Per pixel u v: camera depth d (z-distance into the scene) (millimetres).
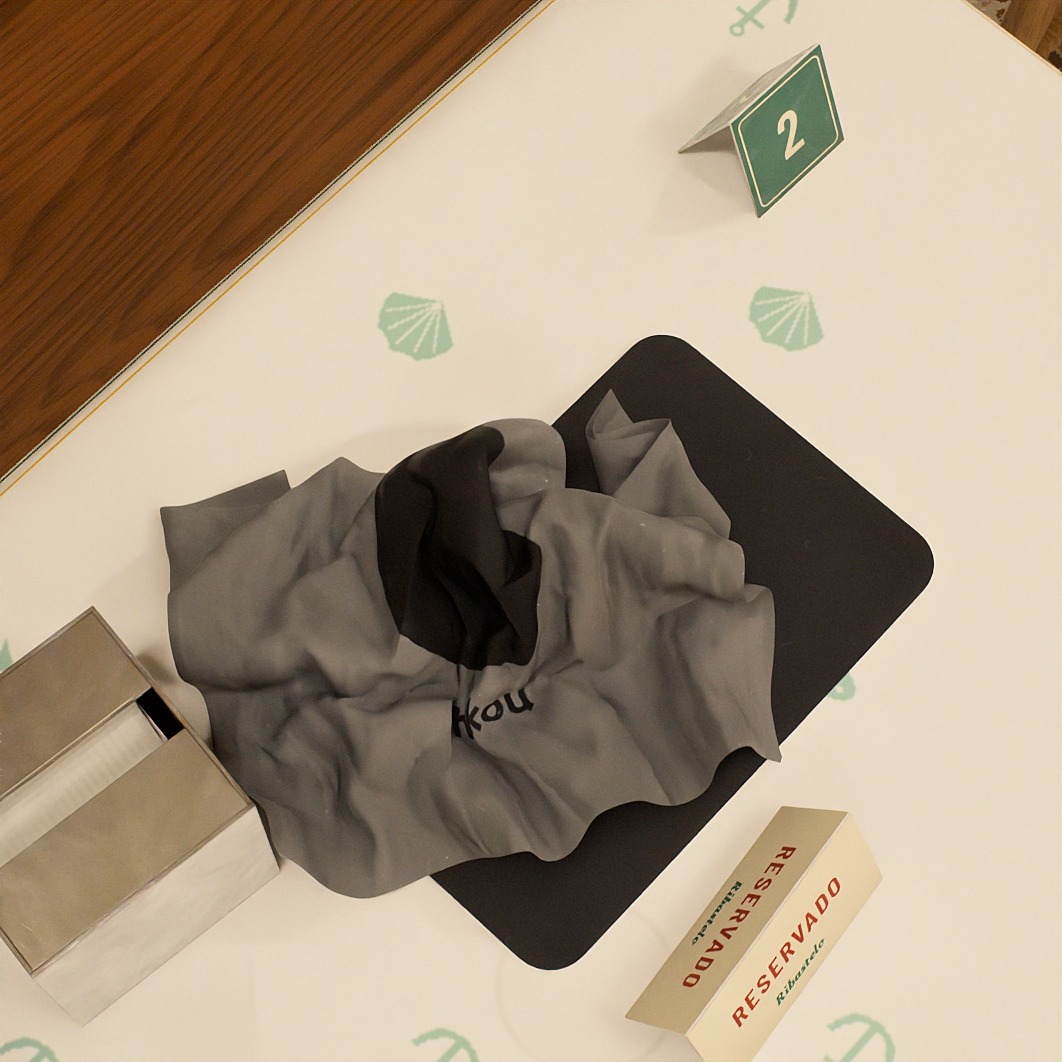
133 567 985
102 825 831
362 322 1029
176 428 1006
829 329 1035
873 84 1083
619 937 931
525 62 1080
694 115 1075
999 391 1025
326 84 1415
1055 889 941
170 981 920
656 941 930
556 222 1052
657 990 913
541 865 938
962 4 1102
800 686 969
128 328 1350
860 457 1012
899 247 1051
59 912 819
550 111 1071
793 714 964
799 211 1057
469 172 1057
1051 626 984
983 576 992
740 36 1092
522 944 926
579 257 1046
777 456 1008
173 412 1009
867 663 976
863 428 1017
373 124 1405
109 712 847
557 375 1023
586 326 1033
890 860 945
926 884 941
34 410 1329
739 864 941
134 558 986
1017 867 944
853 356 1030
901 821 951
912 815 952
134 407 1010
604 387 1018
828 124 1058
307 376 1019
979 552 996
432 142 1062
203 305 1039
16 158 1392
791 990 916
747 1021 898
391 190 1052
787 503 999
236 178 1389
